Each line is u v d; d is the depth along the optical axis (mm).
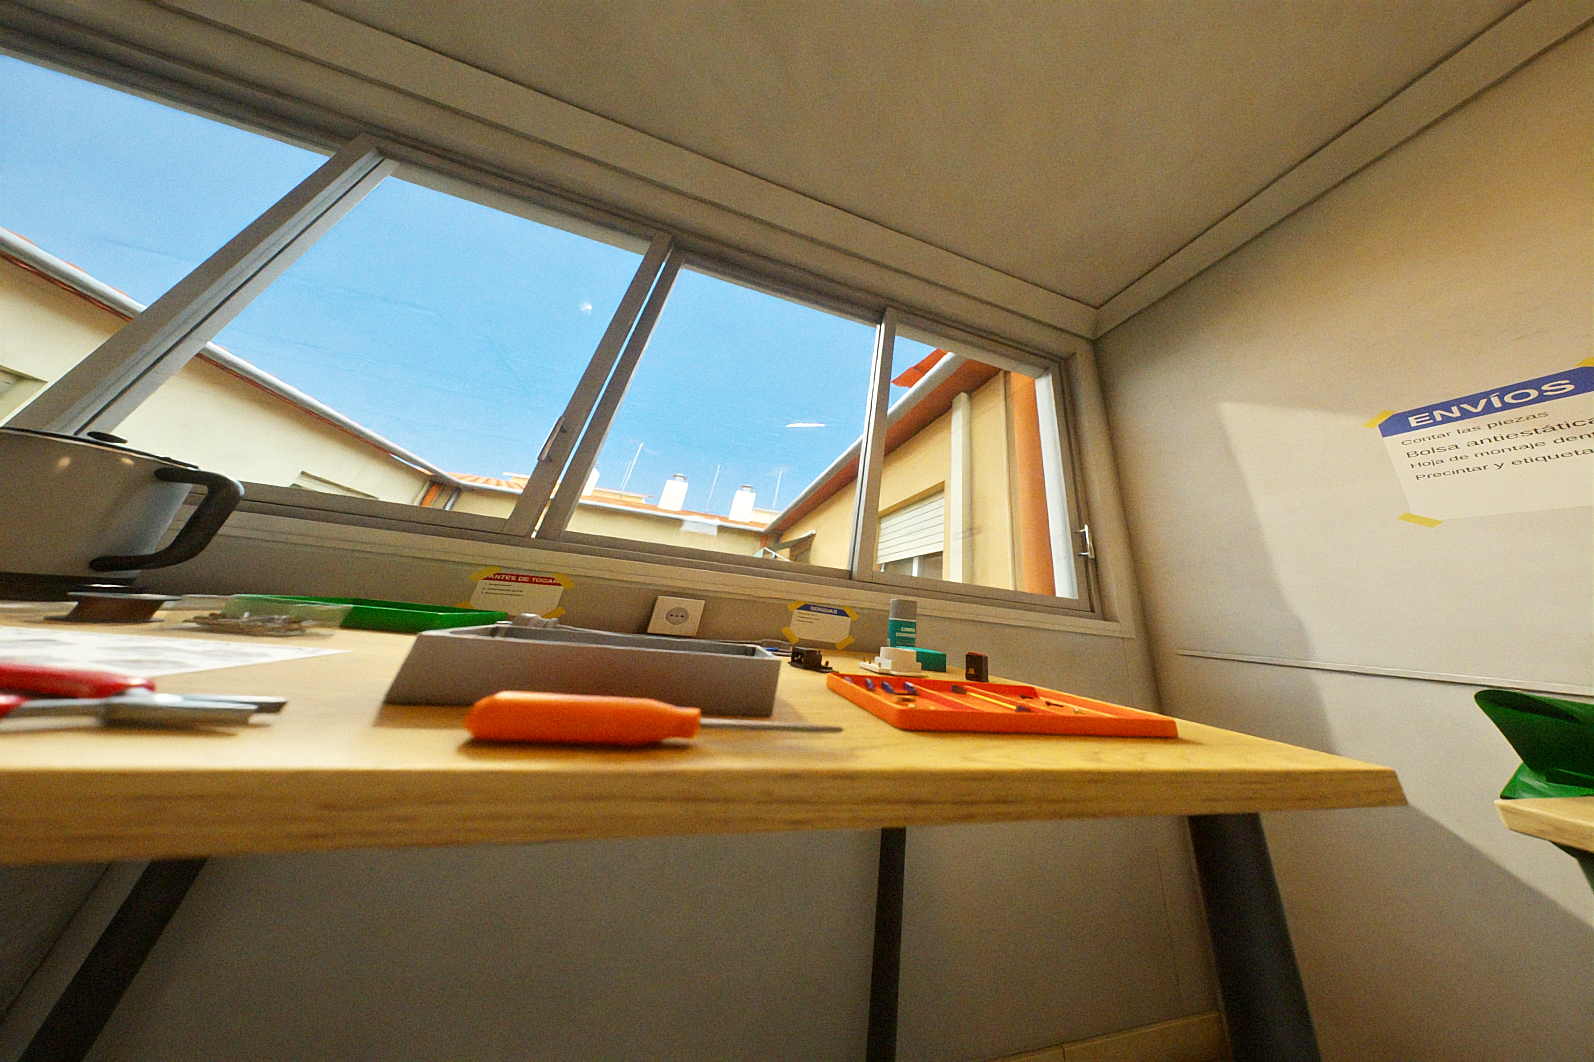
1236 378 998
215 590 539
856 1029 579
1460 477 656
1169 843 836
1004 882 711
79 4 766
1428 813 604
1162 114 869
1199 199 1023
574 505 805
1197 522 993
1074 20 751
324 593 572
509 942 507
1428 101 788
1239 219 1043
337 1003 452
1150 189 1012
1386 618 688
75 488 386
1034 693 394
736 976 560
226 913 450
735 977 560
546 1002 499
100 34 797
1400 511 705
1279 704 778
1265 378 942
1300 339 900
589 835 126
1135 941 744
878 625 812
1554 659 548
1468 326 690
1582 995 480
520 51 874
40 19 774
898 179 1048
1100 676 935
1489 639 596
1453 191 747
